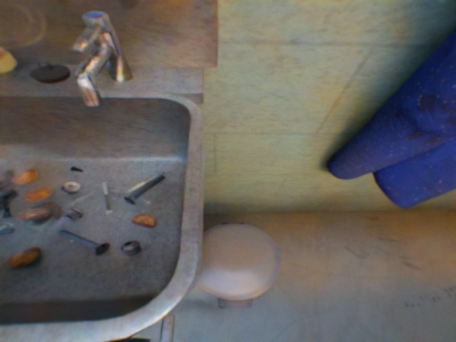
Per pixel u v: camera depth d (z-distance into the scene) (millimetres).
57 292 282
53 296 279
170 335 243
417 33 314
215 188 799
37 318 161
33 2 258
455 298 898
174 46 310
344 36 314
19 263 284
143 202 365
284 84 388
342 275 934
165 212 355
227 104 426
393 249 1011
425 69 320
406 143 380
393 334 817
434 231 1072
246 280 577
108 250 316
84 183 382
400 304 877
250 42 318
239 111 445
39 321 149
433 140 356
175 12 272
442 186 423
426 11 288
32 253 293
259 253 618
